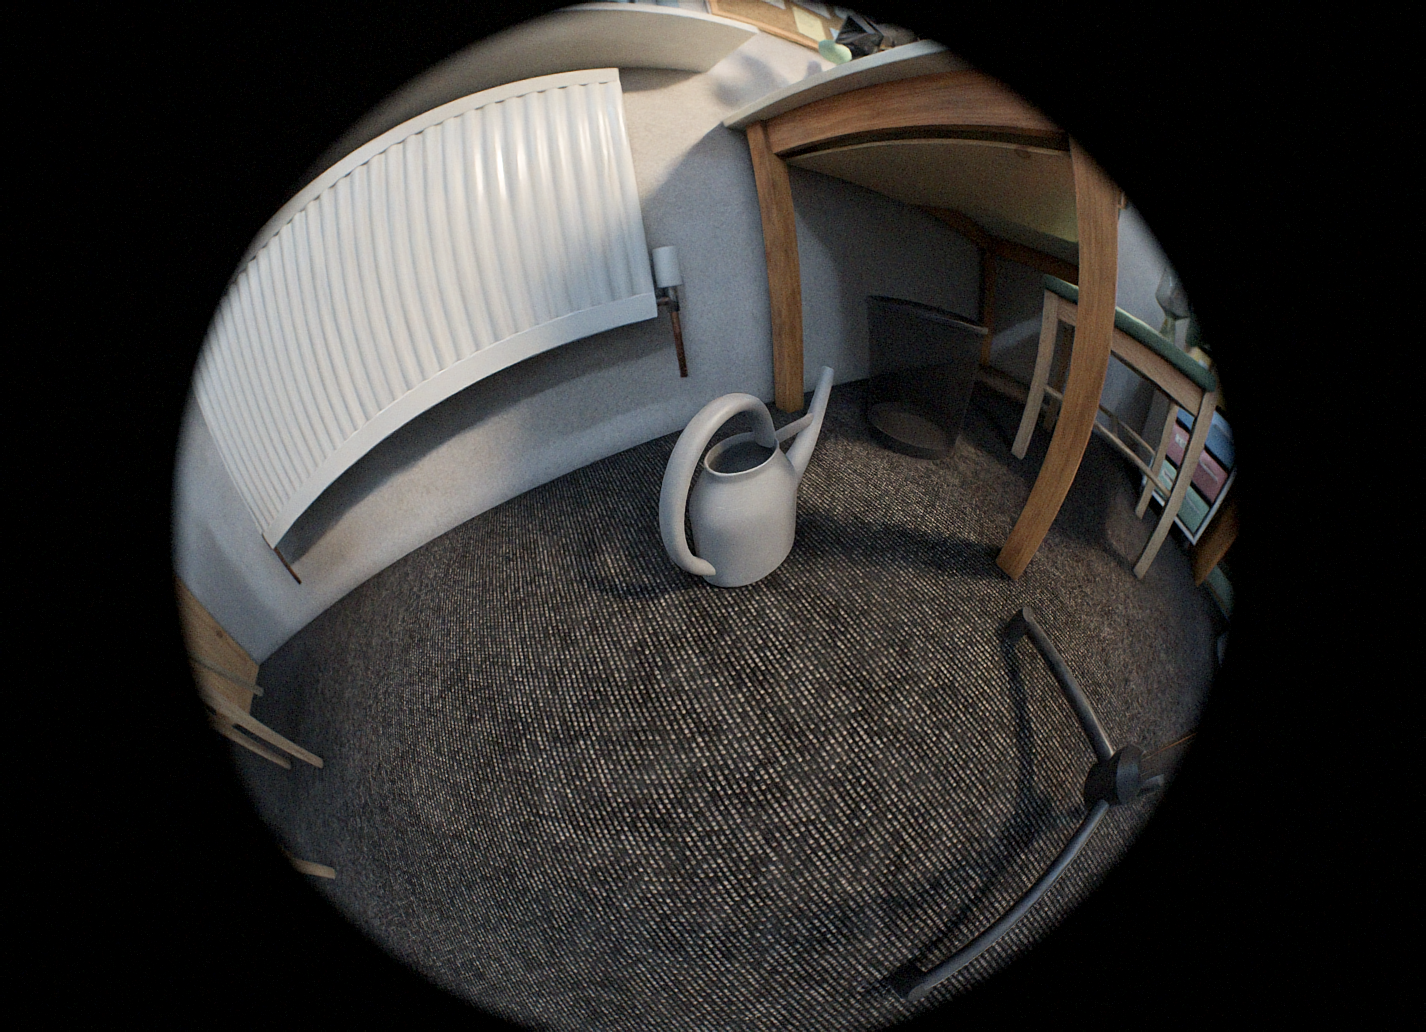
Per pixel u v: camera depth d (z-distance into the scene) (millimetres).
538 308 379
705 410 296
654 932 119
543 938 87
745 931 118
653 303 455
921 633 326
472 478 565
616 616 404
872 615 357
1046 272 464
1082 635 227
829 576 408
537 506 598
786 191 393
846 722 274
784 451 625
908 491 504
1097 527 342
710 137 312
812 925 111
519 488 634
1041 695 208
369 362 262
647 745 284
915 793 197
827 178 438
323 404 231
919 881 115
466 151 124
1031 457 540
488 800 220
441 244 226
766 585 412
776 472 356
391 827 135
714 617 389
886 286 711
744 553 374
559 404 578
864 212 528
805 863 172
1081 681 184
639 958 87
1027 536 298
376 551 501
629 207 329
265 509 185
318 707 233
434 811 186
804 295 649
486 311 343
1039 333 729
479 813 204
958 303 869
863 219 543
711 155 349
